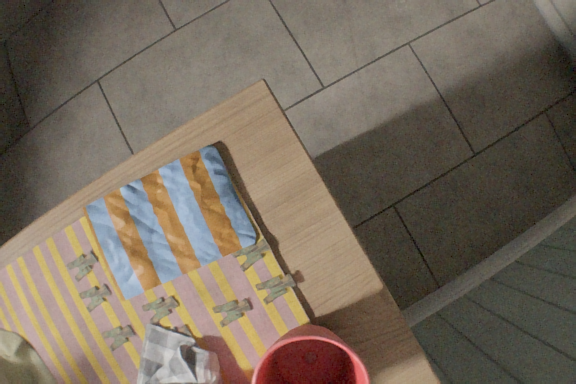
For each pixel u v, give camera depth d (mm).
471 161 1426
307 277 507
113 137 1425
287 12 1440
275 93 1431
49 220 508
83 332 500
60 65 1433
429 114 1430
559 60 1438
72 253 503
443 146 1427
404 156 1425
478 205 1421
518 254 1285
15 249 507
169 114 1428
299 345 493
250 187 510
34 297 501
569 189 1423
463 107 1431
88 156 1422
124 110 1428
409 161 1425
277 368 490
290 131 512
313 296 506
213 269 504
